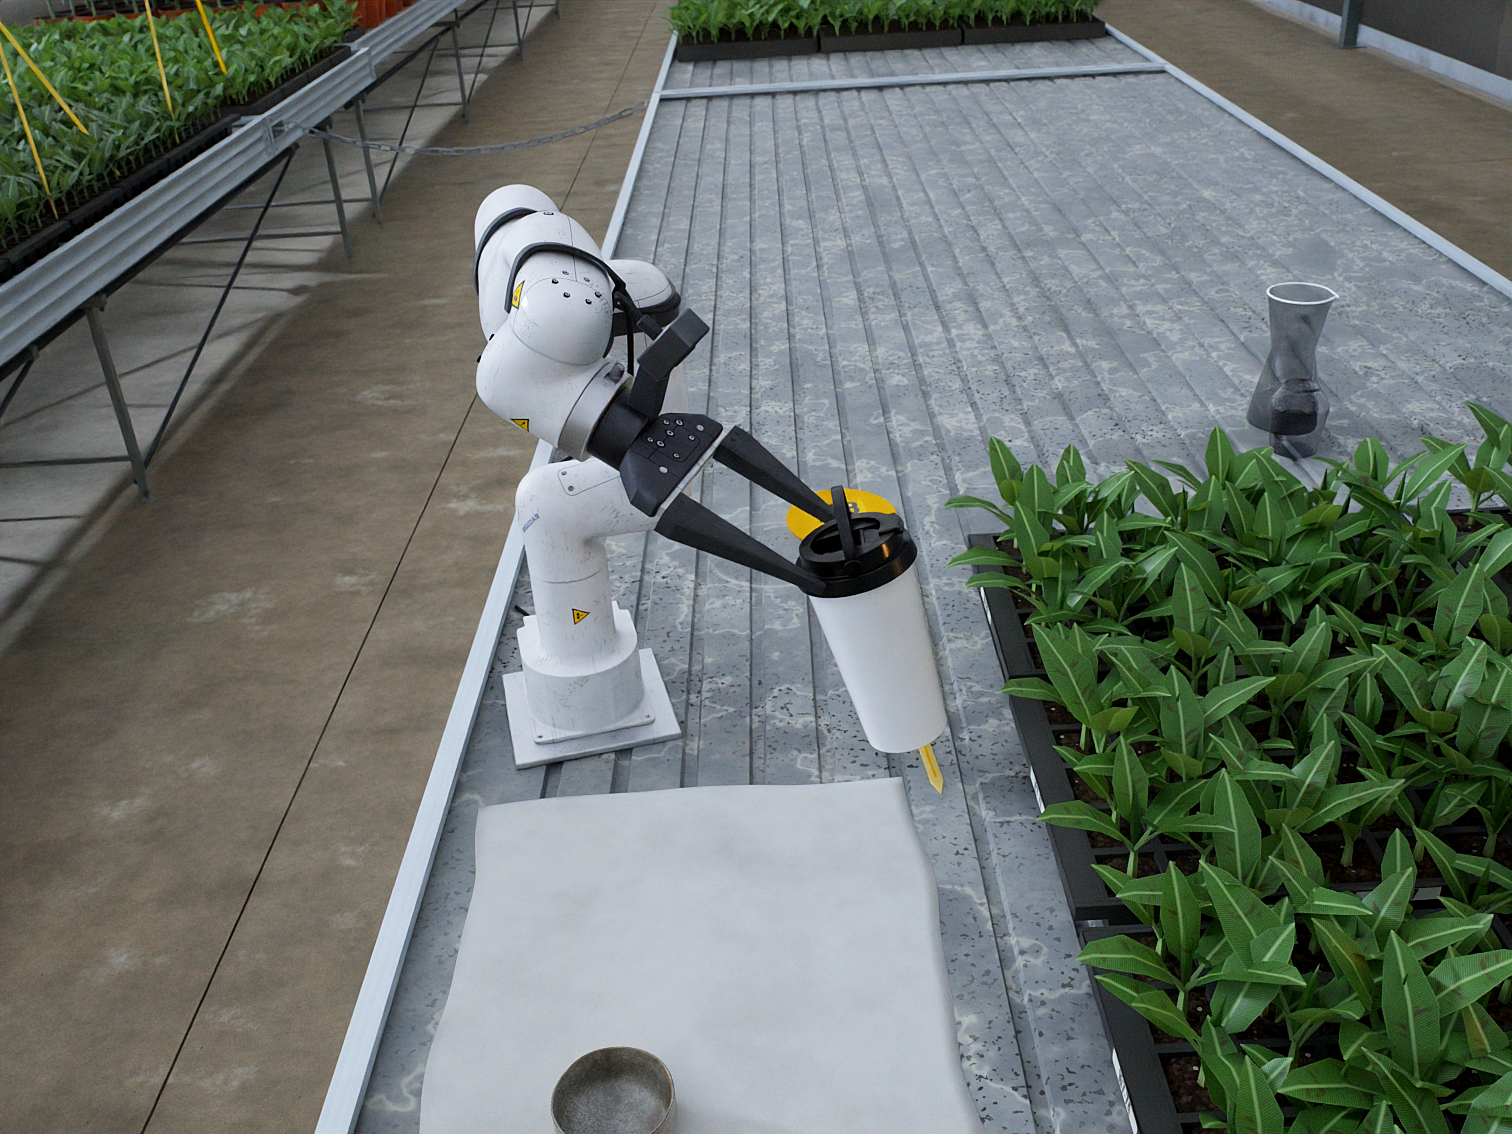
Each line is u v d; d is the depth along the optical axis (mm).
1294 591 1403
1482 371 2190
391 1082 1074
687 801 1357
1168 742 1190
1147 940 1086
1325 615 1354
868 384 2278
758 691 1529
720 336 2534
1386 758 1191
